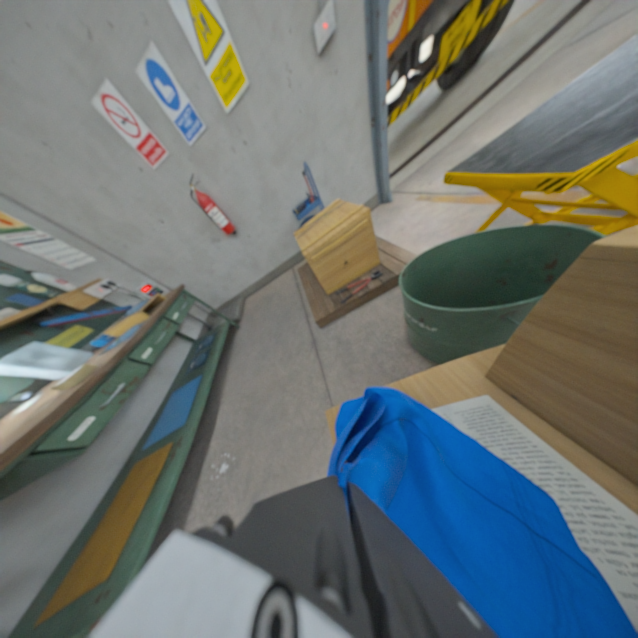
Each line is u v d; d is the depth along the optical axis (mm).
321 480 79
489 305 862
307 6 1503
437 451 209
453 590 53
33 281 1593
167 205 1970
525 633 165
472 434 234
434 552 198
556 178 516
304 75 1634
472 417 242
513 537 179
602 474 197
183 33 1476
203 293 2723
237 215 2117
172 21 1454
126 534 1056
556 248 583
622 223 652
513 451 217
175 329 1536
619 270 110
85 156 1737
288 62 1589
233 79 1578
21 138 1683
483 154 731
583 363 149
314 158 1929
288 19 1509
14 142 1694
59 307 1600
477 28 2674
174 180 1859
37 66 1521
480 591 176
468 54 3144
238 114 1675
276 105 1683
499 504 193
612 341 129
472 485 203
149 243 2172
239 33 1499
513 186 593
